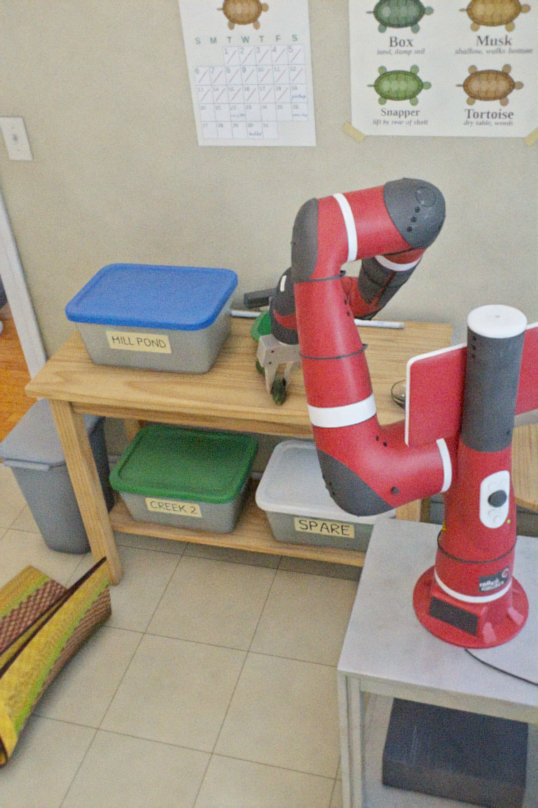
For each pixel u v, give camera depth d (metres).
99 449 2.498
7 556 2.571
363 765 1.610
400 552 1.623
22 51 2.007
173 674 2.165
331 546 2.233
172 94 1.972
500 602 1.421
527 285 2.019
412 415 1.224
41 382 2.018
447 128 1.848
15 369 3.489
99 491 2.263
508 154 1.848
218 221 2.139
